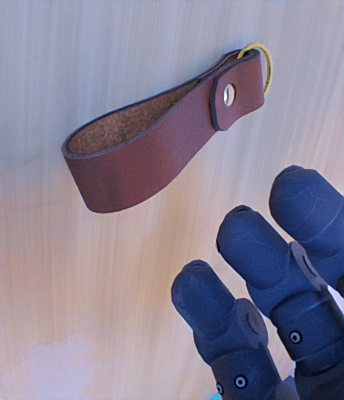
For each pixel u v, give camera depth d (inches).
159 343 9.22
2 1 4.06
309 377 3.22
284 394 3.44
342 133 11.17
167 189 7.18
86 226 6.28
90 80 5.26
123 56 5.44
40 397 7.21
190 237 8.26
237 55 6.61
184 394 11.43
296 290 3.43
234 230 3.47
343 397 2.74
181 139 5.51
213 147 7.55
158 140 5.02
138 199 5.23
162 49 5.82
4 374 6.36
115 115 5.61
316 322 3.24
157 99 5.74
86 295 6.92
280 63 7.86
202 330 3.70
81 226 6.21
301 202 2.83
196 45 6.22
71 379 7.61
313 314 3.27
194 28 6.05
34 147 5.12
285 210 2.91
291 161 9.78
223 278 9.92
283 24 7.42
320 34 8.41
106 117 5.56
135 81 5.75
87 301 7.00
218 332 3.66
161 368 9.80
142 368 9.20
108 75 5.41
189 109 5.53
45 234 5.81
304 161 10.25
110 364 8.27
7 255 5.51
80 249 6.39
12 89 4.60
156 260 7.82
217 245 3.64
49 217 5.74
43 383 7.11
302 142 9.77
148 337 8.80
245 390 3.40
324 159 11.03
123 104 5.79
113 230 6.71
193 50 6.23
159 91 6.13
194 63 6.36
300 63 8.33
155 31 5.60
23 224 5.49
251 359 3.52
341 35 9.02
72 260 6.37
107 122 5.61
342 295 2.97
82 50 4.99
